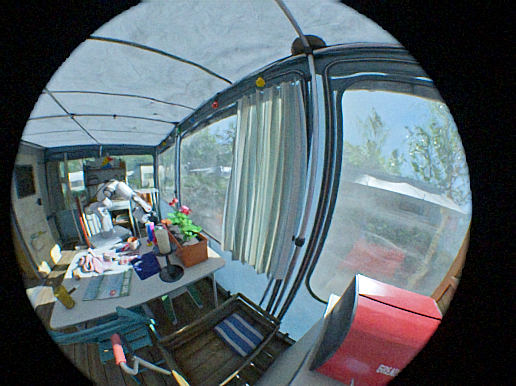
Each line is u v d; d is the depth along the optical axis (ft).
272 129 1.470
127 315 0.800
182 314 2.874
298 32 0.552
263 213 1.812
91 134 2.861
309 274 1.641
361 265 5.911
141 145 6.625
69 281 0.843
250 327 2.130
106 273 1.438
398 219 7.787
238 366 1.317
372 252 4.999
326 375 0.323
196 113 3.162
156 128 4.204
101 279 1.269
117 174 5.815
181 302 3.302
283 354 1.391
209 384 0.895
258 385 0.837
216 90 2.138
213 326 2.216
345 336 0.423
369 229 5.673
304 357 0.586
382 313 0.399
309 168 1.459
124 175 6.187
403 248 3.671
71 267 1.108
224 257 3.271
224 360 1.429
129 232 3.500
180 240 2.379
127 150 6.021
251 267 2.555
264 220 1.850
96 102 1.331
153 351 1.513
